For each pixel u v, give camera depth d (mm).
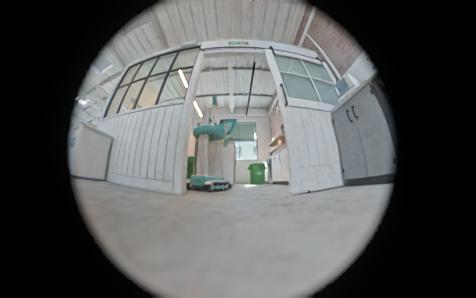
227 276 121
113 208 304
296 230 269
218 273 127
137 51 2224
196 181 1577
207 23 1931
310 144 1068
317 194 796
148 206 474
